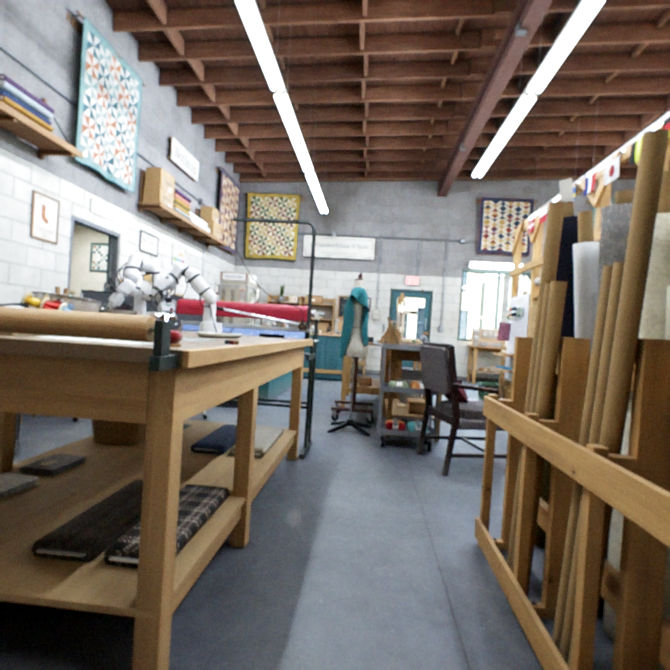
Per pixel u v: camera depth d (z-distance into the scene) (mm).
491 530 2281
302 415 5017
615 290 1152
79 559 1345
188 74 6702
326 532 2137
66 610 1453
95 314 996
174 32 5736
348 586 1695
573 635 1149
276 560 1850
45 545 1354
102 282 8397
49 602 1161
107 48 5257
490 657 1363
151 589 1137
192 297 8526
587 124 7927
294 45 5950
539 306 1666
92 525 1479
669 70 6522
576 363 1555
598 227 4266
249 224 10829
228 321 5260
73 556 1346
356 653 1343
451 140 8726
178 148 7356
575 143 8530
